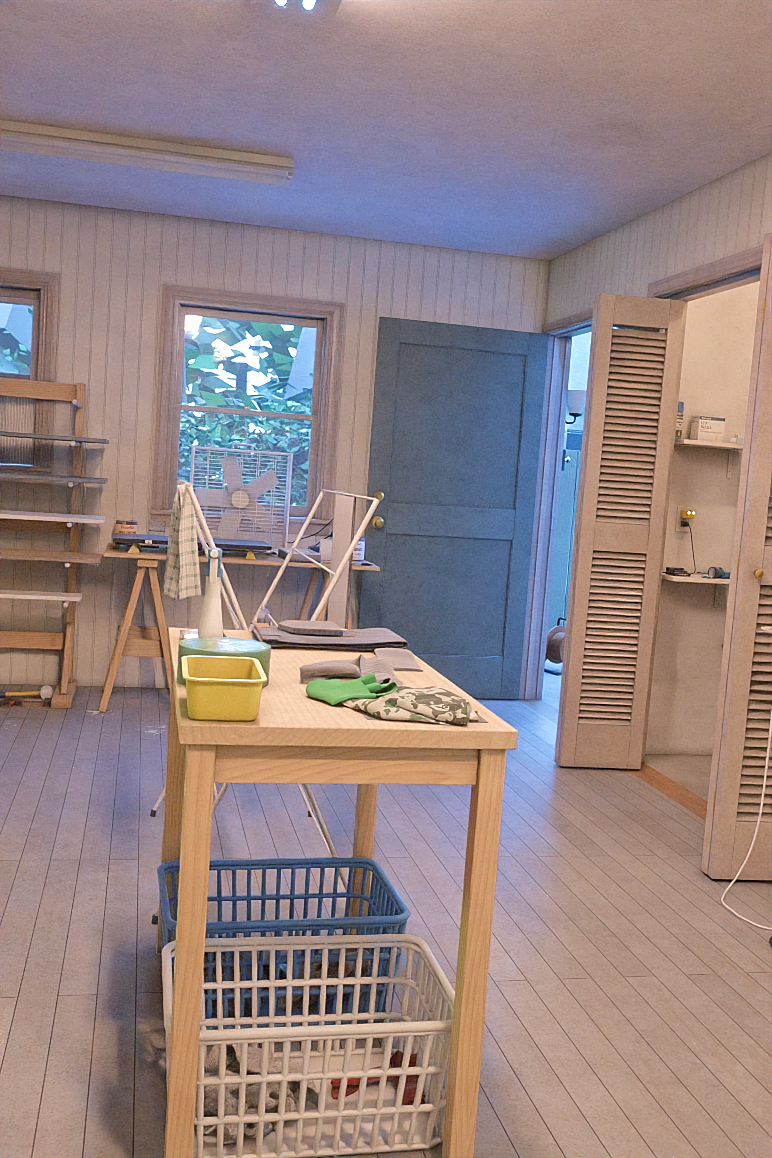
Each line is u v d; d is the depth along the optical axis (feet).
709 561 16.628
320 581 19.454
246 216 17.989
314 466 19.374
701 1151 6.667
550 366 19.746
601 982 8.860
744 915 10.507
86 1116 6.579
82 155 14.326
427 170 14.545
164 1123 6.565
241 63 11.145
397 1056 7.267
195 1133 6.462
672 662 16.674
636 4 9.158
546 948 9.437
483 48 10.317
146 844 11.281
